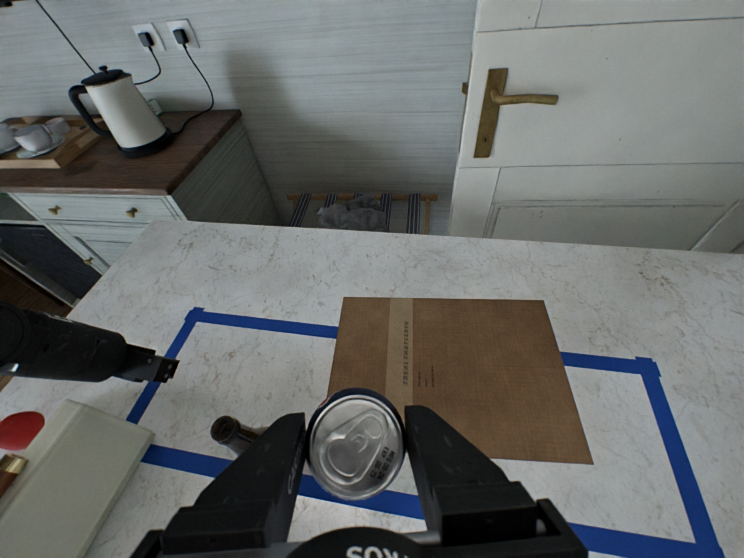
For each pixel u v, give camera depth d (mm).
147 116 1002
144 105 991
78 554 399
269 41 1053
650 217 912
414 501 454
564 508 434
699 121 697
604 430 490
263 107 1235
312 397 563
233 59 1114
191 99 1253
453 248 762
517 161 812
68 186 960
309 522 449
